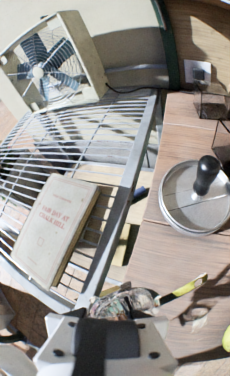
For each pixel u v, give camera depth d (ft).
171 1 0.354
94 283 0.679
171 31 0.680
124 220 0.872
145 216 0.778
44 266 0.692
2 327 2.539
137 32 0.915
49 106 1.675
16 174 3.722
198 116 1.010
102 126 2.486
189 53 0.859
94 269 0.717
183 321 0.457
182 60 0.967
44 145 3.494
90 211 0.873
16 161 3.740
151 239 0.712
